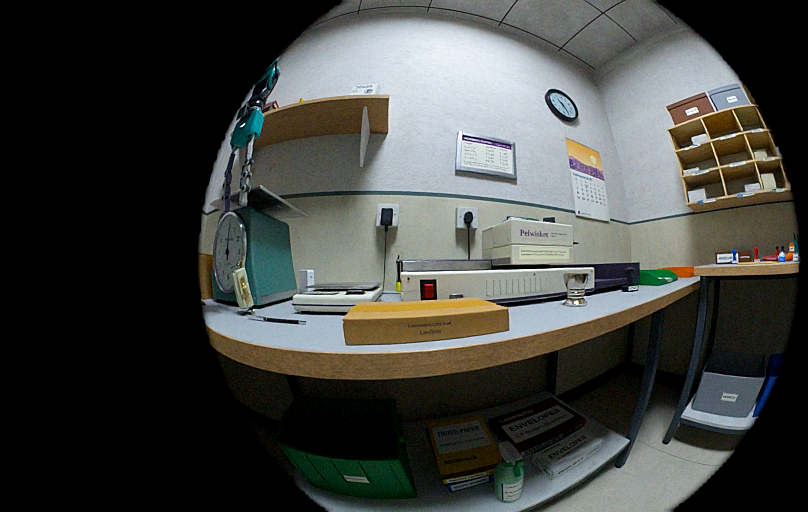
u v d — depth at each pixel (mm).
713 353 639
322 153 618
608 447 503
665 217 1140
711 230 830
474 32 932
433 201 839
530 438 597
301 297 266
